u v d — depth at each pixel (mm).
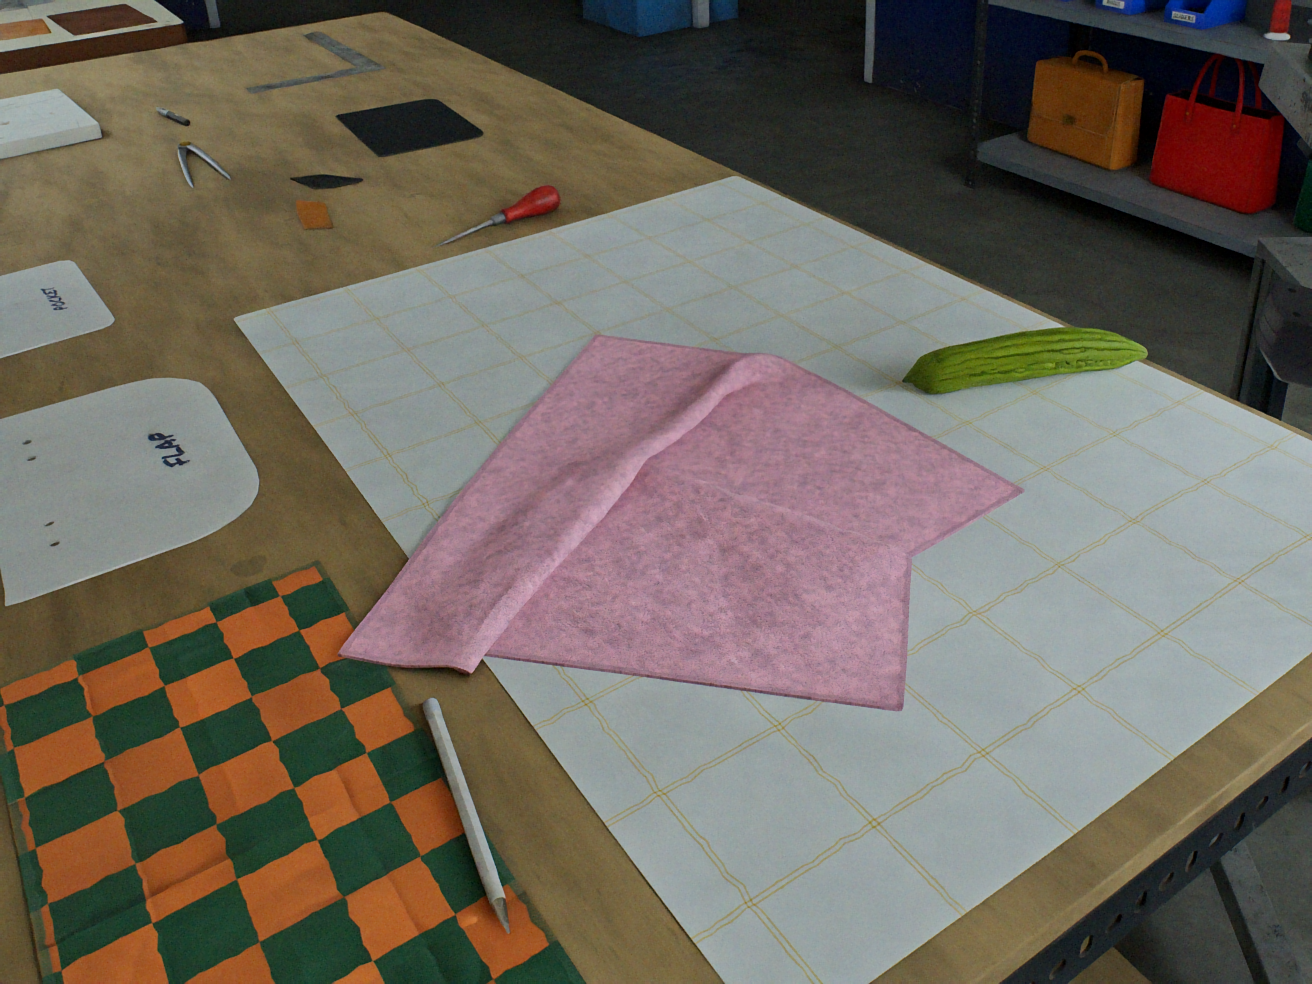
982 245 3133
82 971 507
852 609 686
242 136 1537
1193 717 610
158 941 518
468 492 806
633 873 541
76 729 630
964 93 4122
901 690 631
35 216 1307
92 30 2375
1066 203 3371
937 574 717
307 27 2077
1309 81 549
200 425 900
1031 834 551
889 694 629
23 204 1342
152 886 543
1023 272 2977
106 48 2350
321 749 612
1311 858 1462
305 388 945
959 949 503
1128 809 563
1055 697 626
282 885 541
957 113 4138
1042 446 835
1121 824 555
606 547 748
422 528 776
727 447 844
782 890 530
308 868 548
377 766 600
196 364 989
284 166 1426
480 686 649
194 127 1579
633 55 4992
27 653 685
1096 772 581
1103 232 3181
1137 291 2861
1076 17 3037
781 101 4337
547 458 840
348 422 897
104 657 679
